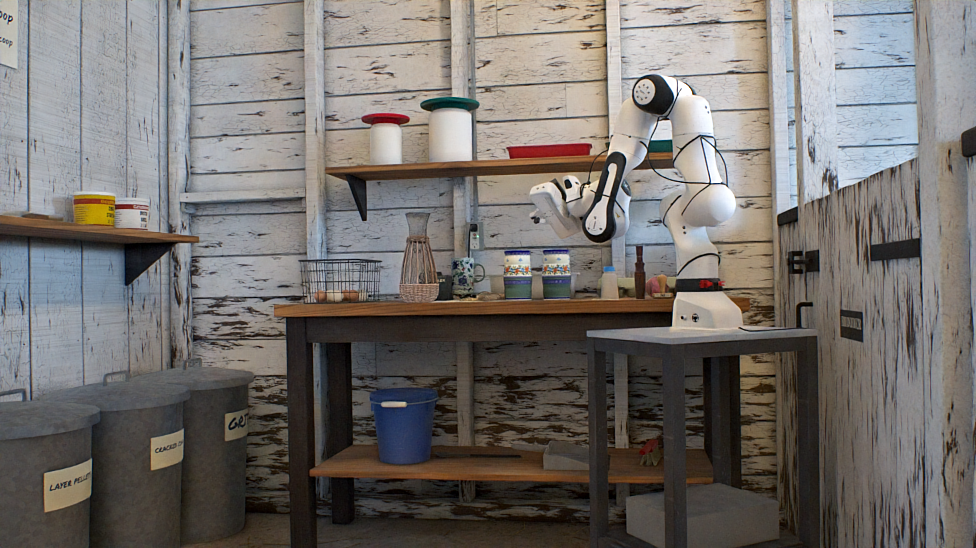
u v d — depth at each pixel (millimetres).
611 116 3086
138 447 2461
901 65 3011
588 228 2313
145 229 2884
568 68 3211
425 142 3300
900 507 1607
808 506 2108
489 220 3257
